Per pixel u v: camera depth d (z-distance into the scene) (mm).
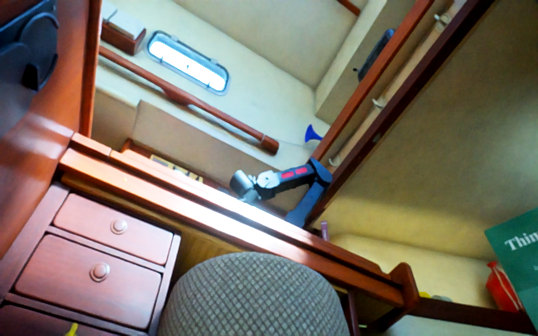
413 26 1044
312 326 419
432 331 985
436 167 1248
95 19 509
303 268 487
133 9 1459
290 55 1788
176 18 1583
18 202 465
